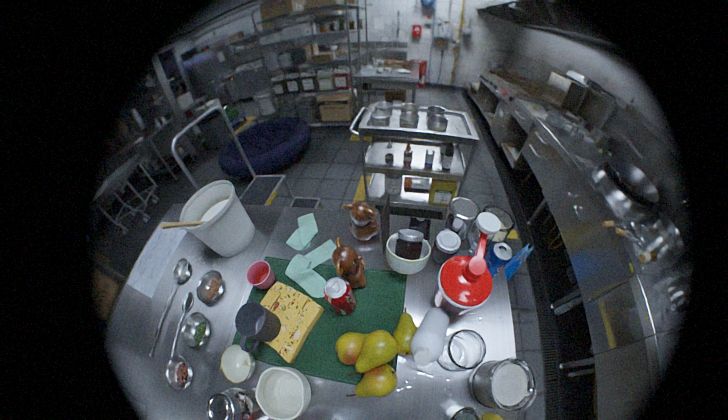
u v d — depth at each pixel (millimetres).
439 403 404
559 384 995
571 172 1104
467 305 408
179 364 380
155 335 412
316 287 557
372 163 1412
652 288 532
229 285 553
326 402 400
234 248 590
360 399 409
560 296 1357
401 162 1423
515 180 2153
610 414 502
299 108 2377
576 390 948
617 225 719
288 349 438
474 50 3269
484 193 1980
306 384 378
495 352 466
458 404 400
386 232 596
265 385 373
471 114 3216
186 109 1953
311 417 377
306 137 2089
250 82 3580
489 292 417
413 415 389
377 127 1103
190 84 3295
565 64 1692
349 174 2100
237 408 275
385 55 3206
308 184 2015
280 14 1343
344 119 2527
